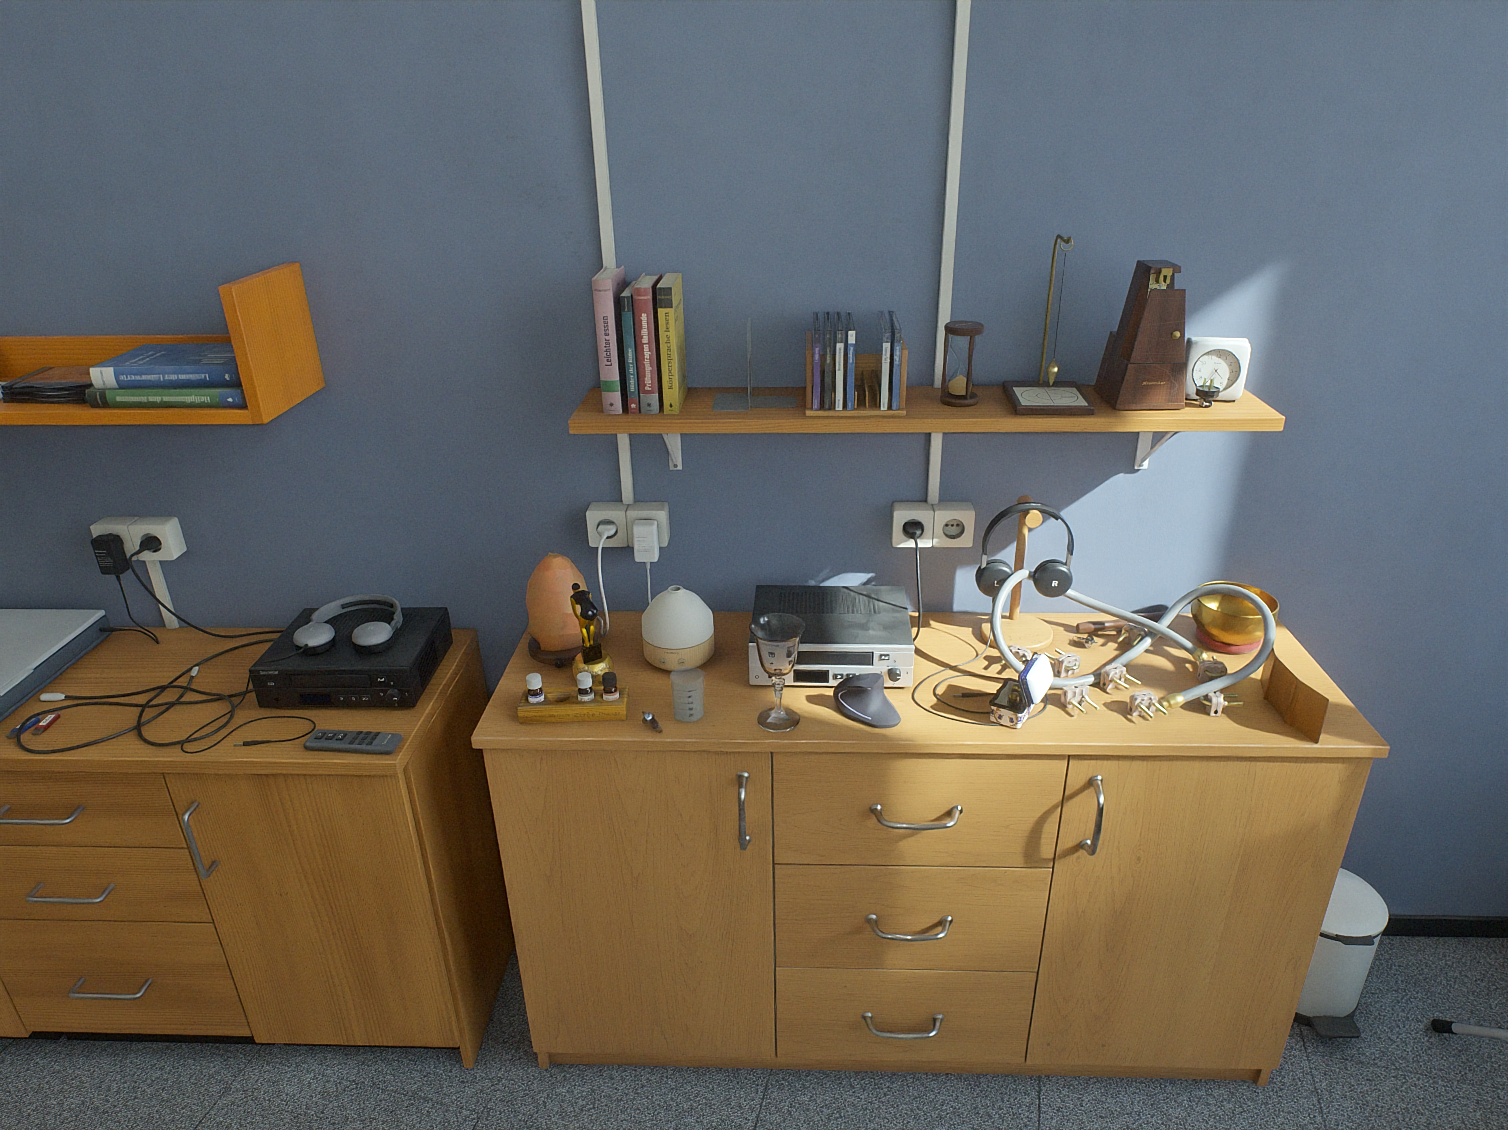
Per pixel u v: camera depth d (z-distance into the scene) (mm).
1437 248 1590
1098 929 1704
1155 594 1877
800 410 1600
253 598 1960
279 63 1541
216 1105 1888
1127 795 1579
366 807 1649
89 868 1734
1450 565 1827
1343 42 1471
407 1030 1881
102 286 1703
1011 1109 1852
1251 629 1703
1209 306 1643
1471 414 1704
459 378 1748
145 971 1840
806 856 1660
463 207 1623
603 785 1612
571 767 1599
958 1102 1867
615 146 1573
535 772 1606
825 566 1879
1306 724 1527
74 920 1794
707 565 1888
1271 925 1684
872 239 1619
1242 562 1841
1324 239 1591
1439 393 1690
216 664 1858
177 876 1734
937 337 1671
